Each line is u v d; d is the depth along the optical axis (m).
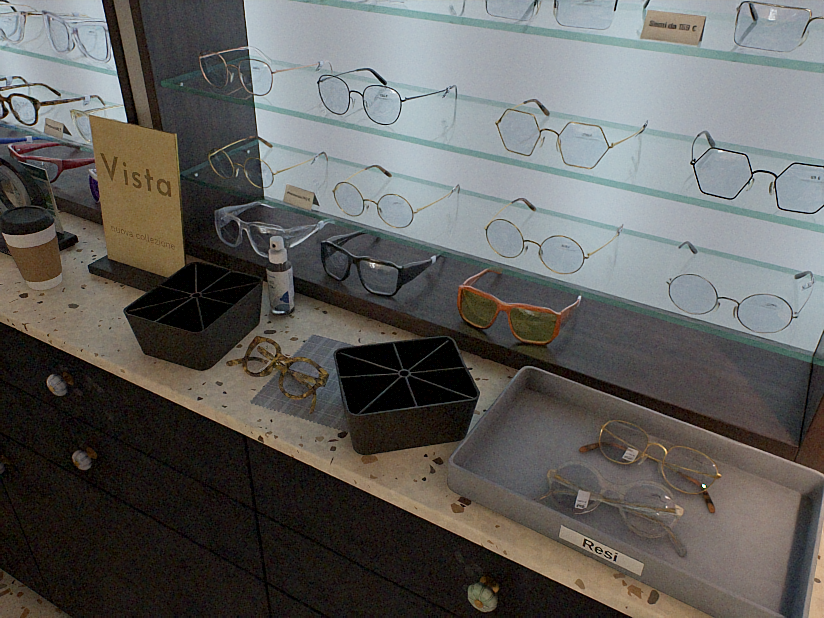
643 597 0.602
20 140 1.334
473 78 0.915
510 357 0.856
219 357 0.860
